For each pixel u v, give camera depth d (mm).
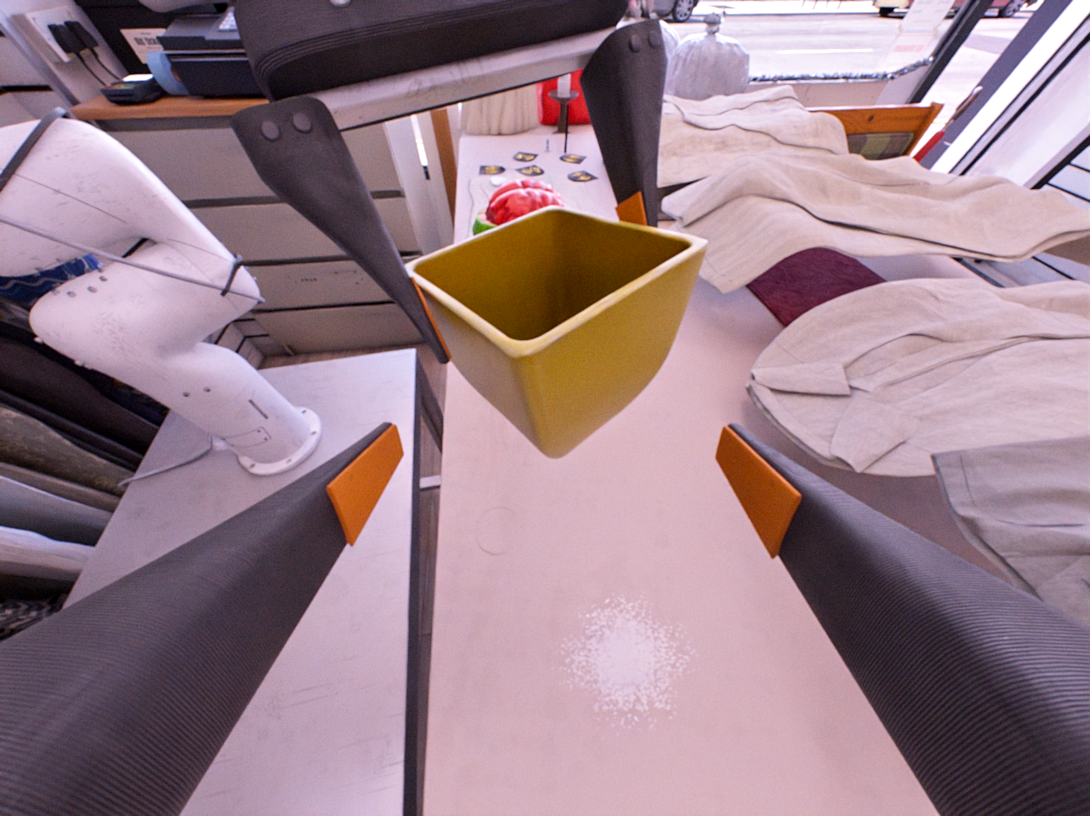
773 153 832
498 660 342
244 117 85
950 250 517
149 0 85
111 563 456
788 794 289
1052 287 454
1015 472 267
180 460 546
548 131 1386
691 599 375
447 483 454
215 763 345
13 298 583
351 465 76
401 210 1198
